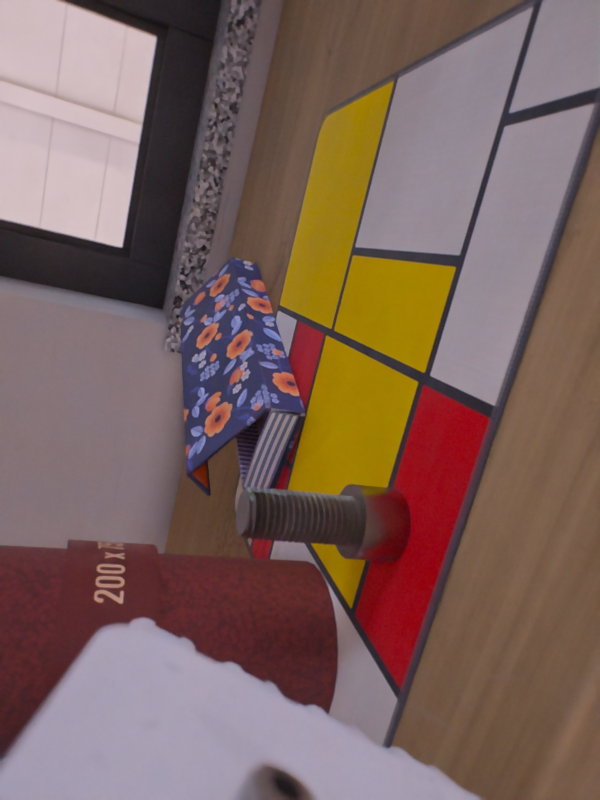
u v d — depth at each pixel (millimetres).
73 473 700
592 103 165
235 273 480
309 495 218
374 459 255
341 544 223
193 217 631
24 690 211
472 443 193
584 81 169
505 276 190
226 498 498
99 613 224
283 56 547
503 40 211
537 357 172
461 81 234
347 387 293
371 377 270
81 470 701
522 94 196
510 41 207
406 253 256
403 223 263
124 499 732
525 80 195
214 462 563
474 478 189
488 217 203
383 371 260
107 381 672
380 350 265
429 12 274
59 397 663
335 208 349
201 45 666
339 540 218
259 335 401
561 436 159
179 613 241
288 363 381
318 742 59
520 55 200
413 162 263
